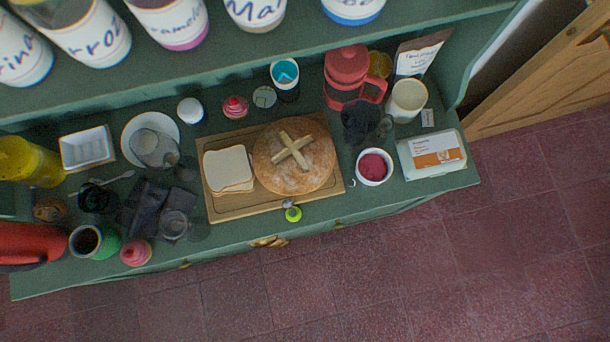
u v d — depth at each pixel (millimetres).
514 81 1107
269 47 566
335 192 872
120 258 864
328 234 1742
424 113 939
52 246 801
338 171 883
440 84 928
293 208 829
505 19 624
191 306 1673
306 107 946
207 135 930
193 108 880
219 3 584
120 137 930
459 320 1654
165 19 482
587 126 1854
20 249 716
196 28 529
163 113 944
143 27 575
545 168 1807
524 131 1850
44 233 782
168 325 1656
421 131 929
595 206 1764
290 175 801
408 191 896
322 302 1674
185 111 879
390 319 1656
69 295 1687
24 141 794
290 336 1643
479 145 1835
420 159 841
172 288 1692
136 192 896
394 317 1658
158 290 1690
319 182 827
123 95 562
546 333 1641
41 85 554
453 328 1646
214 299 1679
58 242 818
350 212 885
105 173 910
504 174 1801
